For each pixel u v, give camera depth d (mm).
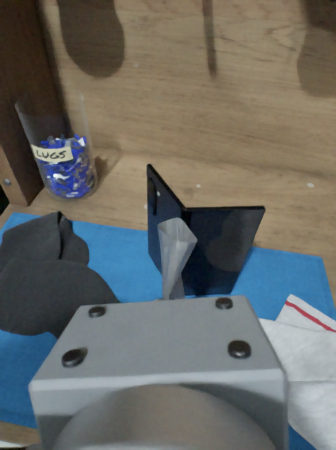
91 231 437
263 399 70
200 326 91
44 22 430
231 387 70
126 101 500
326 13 366
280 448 73
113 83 480
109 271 392
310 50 398
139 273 390
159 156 567
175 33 411
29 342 328
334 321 348
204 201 486
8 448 90
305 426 279
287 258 410
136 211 468
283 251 418
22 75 409
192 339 85
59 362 81
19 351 322
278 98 453
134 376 73
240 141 519
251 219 263
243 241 288
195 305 104
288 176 533
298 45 397
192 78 453
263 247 424
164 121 515
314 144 499
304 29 382
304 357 316
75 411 74
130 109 509
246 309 98
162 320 96
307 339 331
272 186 514
